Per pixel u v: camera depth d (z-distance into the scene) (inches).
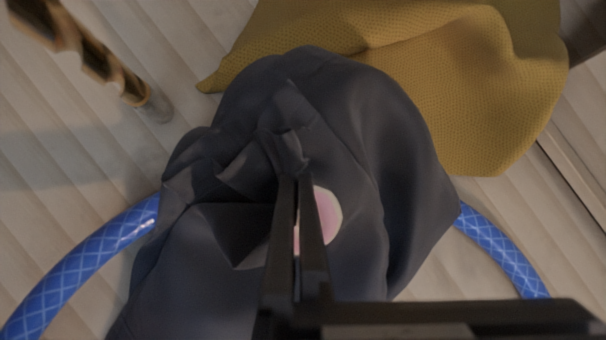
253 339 4.32
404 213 7.16
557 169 9.14
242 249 5.83
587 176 8.59
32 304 5.99
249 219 6.05
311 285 2.58
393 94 6.61
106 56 4.71
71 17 3.58
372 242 6.59
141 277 7.80
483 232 8.24
